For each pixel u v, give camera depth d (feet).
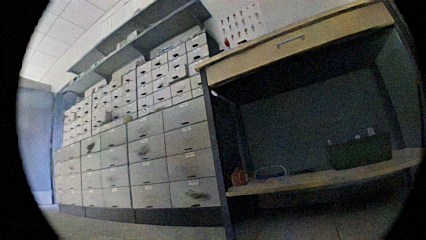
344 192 3.174
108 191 4.528
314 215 2.771
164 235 3.048
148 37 5.640
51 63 11.256
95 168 4.954
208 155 3.375
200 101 3.664
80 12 8.228
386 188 2.851
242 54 2.803
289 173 3.154
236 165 3.859
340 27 2.215
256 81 3.056
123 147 4.499
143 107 4.947
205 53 4.294
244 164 4.156
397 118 2.826
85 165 5.239
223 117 3.931
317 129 3.602
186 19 5.221
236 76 2.906
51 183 8.771
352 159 2.347
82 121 6.444
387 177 2.879
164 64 4.861
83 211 5.104
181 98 4.390
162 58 4.940
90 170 5.066
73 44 10.135
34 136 8.422
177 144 3.740
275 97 4.097
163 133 3.964
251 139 4.182
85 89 7.920
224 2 5.235
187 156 3.574
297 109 3.843
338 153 2.428
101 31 8.518
